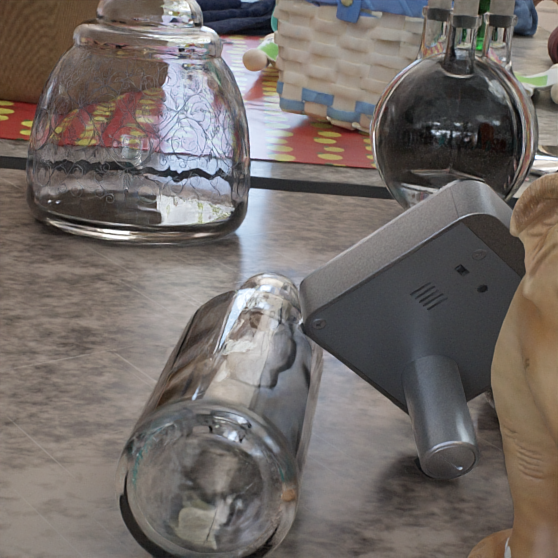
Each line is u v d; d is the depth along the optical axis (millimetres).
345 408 718
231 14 2192
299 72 1420
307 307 638
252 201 1135
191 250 979
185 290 888
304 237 1040
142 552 552
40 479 608
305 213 1111
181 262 948
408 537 584
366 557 564
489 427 710
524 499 532
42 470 616
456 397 646
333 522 592
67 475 614
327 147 1346
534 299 482
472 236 615
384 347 652
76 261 929
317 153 1314
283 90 1430
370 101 1408
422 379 652
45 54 1417
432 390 646
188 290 889
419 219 622
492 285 635
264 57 1673
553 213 493
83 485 606
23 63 1418
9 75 1423
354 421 702
